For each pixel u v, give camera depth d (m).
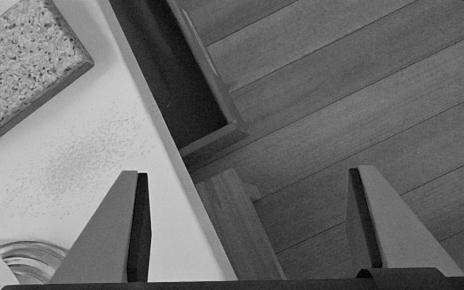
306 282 0.111
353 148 1.362
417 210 1.334
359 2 1.385
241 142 1.395
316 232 1.358
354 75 1.374
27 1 0.636
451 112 1.340
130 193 0.188
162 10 1.435
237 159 1.393
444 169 1.333
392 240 0.170
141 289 0.109
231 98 1.394
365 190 0.187
